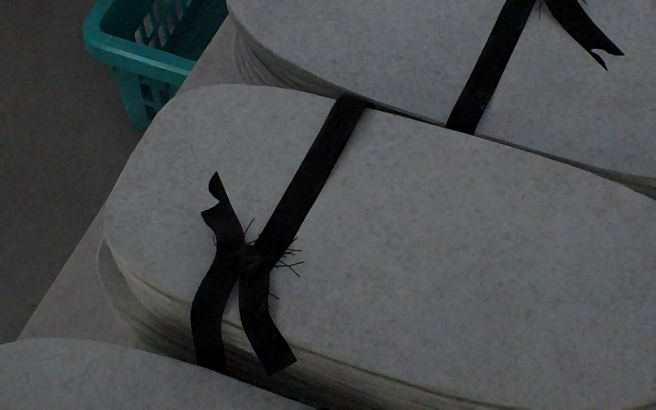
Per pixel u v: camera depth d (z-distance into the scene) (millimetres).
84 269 1377
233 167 953
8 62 2521
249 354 925
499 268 912
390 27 1037
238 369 943
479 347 884
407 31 1035
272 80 1058
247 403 900
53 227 2353
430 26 1037
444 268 912
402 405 896
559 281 906
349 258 917
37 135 2443
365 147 959
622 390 868
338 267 914
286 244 922
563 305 897
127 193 944
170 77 2258
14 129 2450
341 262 916
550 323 891
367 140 962
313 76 1019
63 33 2550
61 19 2566
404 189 942
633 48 1023
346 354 884
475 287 905
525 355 881
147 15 2421
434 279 909
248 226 926
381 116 971
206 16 2553
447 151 956
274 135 965
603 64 1017
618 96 1003
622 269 909
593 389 869
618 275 907
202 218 933
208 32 2535
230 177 949
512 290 904
